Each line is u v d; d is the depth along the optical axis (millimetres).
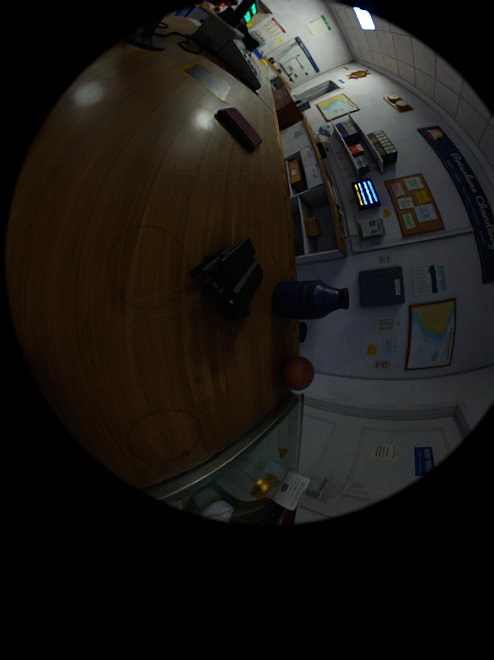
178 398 84
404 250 1182
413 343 934
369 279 1326
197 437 75
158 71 69
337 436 575
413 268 1098
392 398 710
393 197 1268
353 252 1538
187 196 134
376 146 1210
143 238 95
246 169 226
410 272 1116
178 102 113
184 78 110
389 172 1298
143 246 95
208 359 123
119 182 75
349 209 1612
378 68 979
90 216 57
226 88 201
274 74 2044
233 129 202
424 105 715
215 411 106
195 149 143
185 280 124
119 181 75
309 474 282
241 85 263
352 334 1414
